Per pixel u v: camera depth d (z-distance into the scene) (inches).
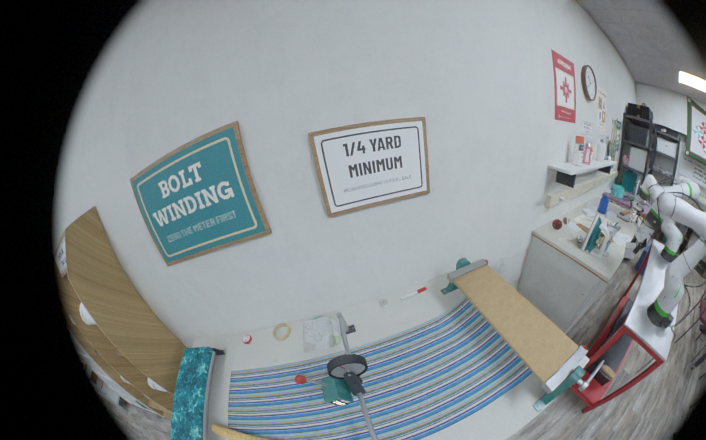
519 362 19.55
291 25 13.95
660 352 10.14
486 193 35.48
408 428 16.12
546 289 46.88
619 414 16.08
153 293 17.82
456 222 35.66
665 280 15.78
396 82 21.98
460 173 31.48
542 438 23.47
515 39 23.27
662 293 15.21
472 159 31.16
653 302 17.62
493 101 27.75
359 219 28.57
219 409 14.04
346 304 34.63
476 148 30.53
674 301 11.59
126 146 8.89
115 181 9.04
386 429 16.13
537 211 45.12
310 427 15.65
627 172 64.78
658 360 9.82
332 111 21.07
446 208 33.45
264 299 27.96
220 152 17.21
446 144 28.37
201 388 14.00
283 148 20.76
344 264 30.85
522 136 33.06
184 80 10.99
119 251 11.94
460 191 33.03
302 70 17.45
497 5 19.08
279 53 15.32
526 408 15.28
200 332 24.86
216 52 11.52
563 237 42.32
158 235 16.05
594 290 32.09
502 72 25.77
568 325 39.65
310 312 32.50
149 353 12.49
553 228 46.53
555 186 44.41
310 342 27.86
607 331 38.63
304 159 22.33
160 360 14.49
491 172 33.83
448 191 32.12
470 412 16.88
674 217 12.56
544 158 38.15
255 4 10.20
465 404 17.98
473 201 35.08
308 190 24.14
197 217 18.59
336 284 31.93
